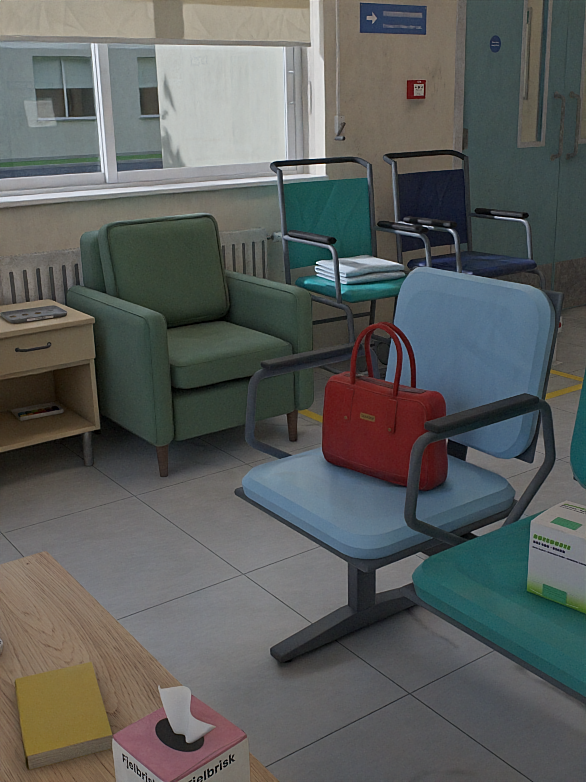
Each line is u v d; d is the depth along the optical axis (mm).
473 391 2013
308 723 1910
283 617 2308
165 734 1044
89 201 3636
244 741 1041
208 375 3123
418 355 2151
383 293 3664
